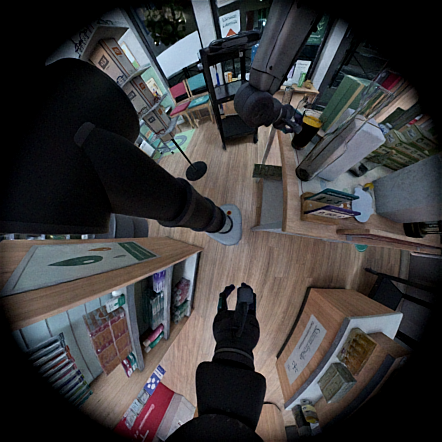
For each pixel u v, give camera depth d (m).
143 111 0.336
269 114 0.097
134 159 0.058
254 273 0.871
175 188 0.120
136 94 0.245
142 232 1.244
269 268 0.839
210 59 0.249
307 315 0.512
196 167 1.255
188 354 0.840
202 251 1.056
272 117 0.106
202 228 0.286
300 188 0.203
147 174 0.073
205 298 0.956
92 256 0.256
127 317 0.263
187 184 0.156
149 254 0.528
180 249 0.825
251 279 0.868
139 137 1.280
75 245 0.246
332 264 0.634
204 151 1.294
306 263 0.734
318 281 0.654
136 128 0.060
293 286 0.731
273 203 0.674
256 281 0.850
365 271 0.459
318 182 0.189
